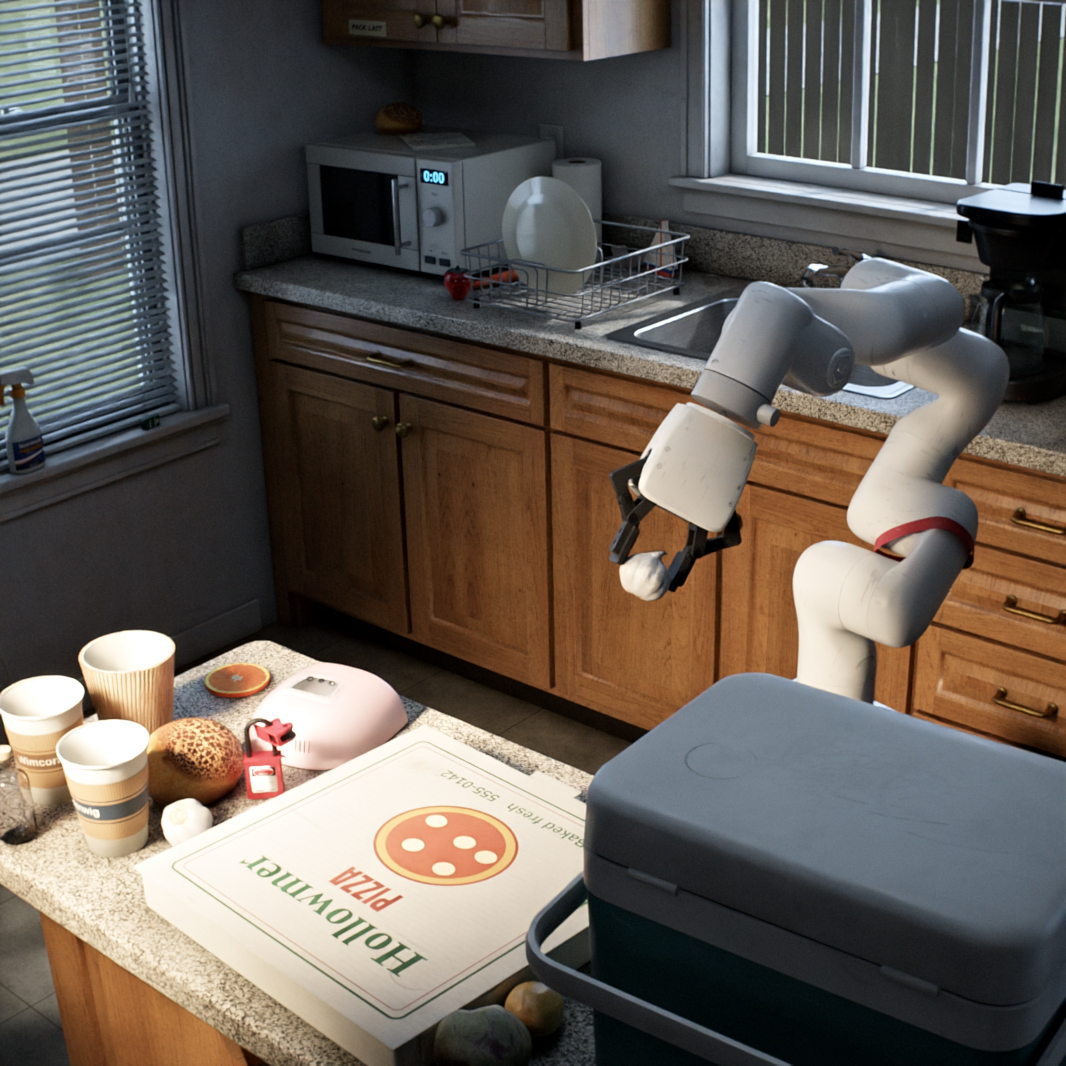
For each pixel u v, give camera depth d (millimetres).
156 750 1667
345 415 3714
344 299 3555
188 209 3639
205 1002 1396
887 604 1843
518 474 3413
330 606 3996
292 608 4119
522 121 3892
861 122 3393
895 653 2917
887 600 1844
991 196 2789
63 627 3660
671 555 3199
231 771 1681
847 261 3406
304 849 1522
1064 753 2745
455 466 3523
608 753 3529
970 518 1879
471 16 3468
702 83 3503
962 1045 1012
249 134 3728
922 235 3279
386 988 1331
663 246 3381
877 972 1034
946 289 1829
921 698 2909
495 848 1517
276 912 1431
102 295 3559
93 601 3709
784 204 3472
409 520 3673
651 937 1154
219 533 3955
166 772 1652
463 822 1559
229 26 3606
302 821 1567
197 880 1477
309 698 1760
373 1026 1286
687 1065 1179
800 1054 1103
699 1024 1155
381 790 1616
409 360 3506
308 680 1798
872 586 1861
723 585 3134
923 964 1011
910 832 1083
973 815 1099
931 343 1820
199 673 1948
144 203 3630
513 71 3861
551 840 1527
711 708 1249
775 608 3069
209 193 3683
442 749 1686
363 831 1549
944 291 1824
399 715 1810
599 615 3378
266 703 1775
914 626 1856
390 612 3818
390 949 1379
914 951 1012
